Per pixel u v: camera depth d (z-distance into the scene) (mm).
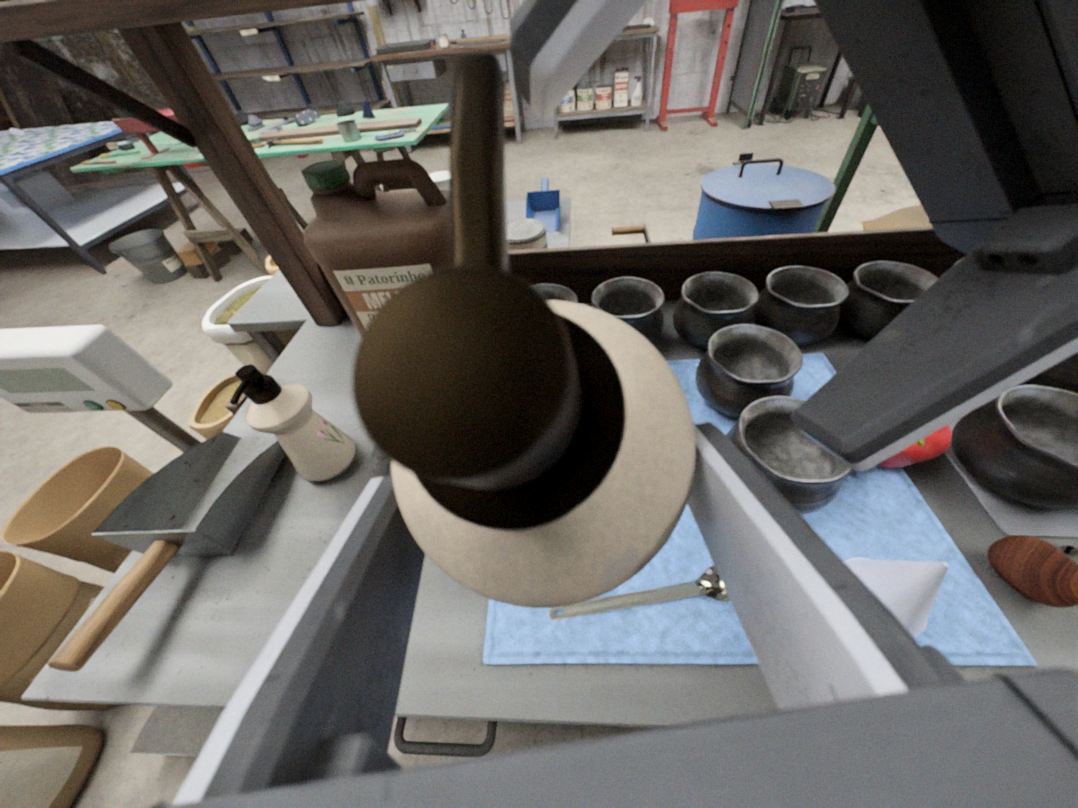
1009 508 406
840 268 645
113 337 646
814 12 3461
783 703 62
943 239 102
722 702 321
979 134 77
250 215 579
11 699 884
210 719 951
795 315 549
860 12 77
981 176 82
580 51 59
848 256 629
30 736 891
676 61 4224
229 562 436
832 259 633
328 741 51
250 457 533
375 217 463
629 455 68
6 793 831
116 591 366
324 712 53
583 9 52
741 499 67
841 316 588
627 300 646
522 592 73
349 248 461
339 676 57
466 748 389
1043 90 69
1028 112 73
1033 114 73
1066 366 446
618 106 4231
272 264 1420
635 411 71
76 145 2757
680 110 4299
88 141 2824
